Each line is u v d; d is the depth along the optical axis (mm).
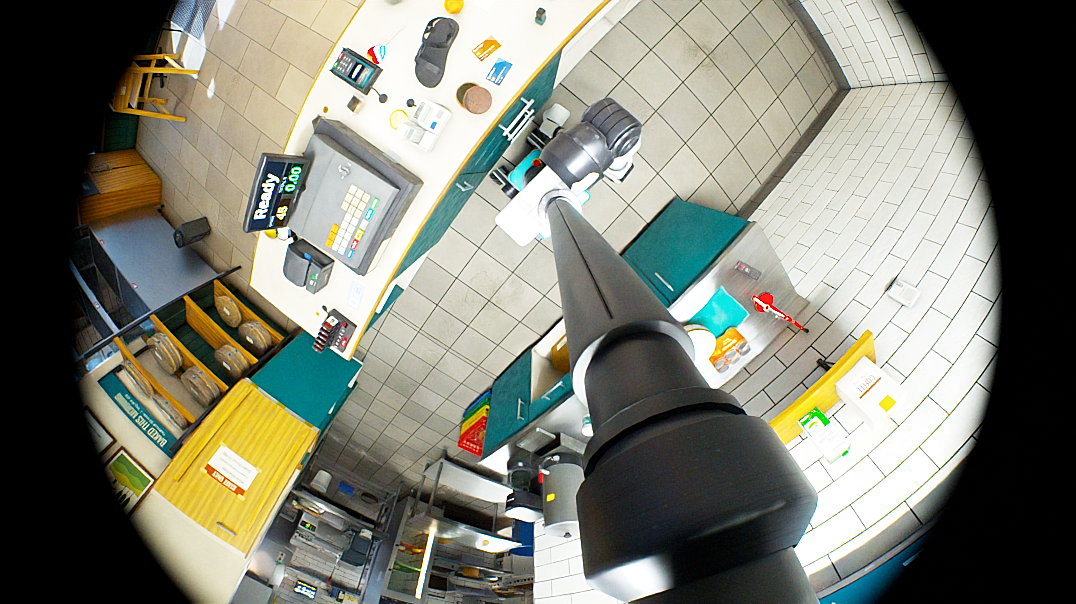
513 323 2201
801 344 960
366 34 645
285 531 3384
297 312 1114
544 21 650
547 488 1256
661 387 70
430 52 679
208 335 1515
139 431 750
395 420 2777
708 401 57
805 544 493
